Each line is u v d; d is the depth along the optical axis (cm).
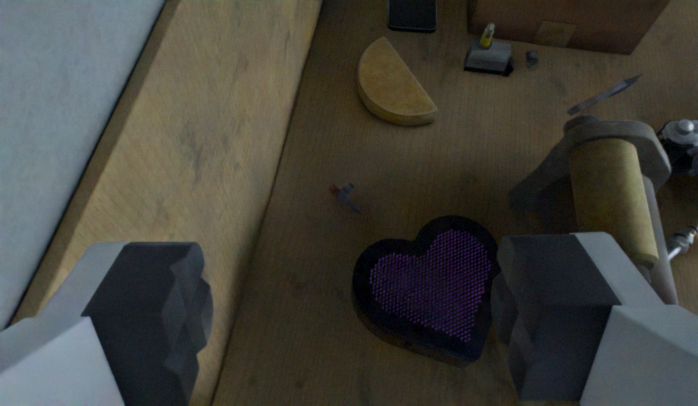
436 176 62.3
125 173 25.0
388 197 60.6
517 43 73.2
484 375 51.6
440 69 70.3
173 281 6.5
